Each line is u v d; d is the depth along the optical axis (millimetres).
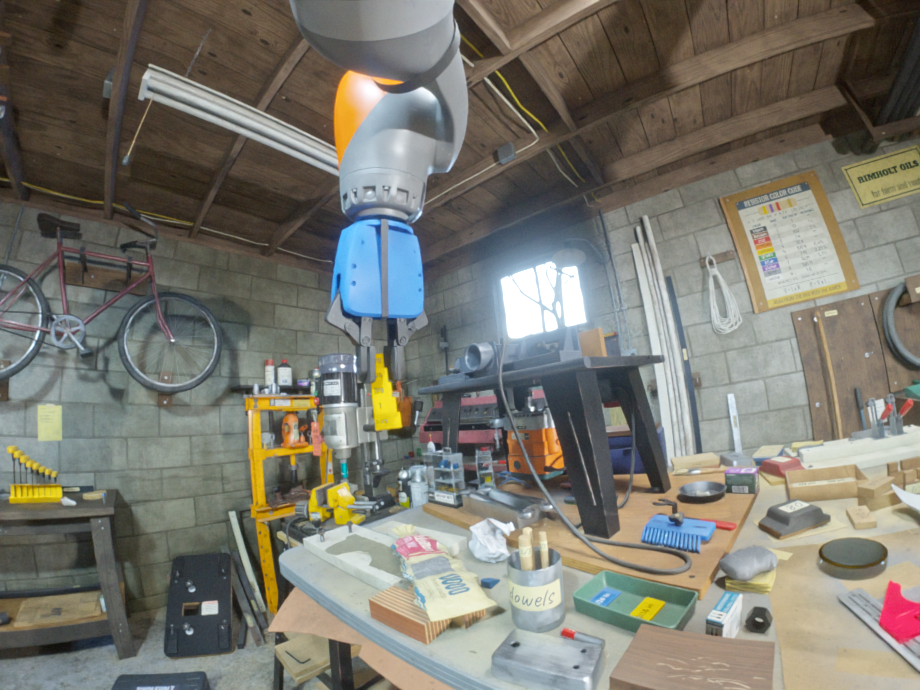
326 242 2730
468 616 373
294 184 1932
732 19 978
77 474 1204
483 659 302
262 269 2468
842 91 1132
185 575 1329
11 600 624
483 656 308
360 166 331
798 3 811
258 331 2355
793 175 1572
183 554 1548
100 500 1097
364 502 983
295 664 708
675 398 1864
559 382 683
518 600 360
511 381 741
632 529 567
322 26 184
